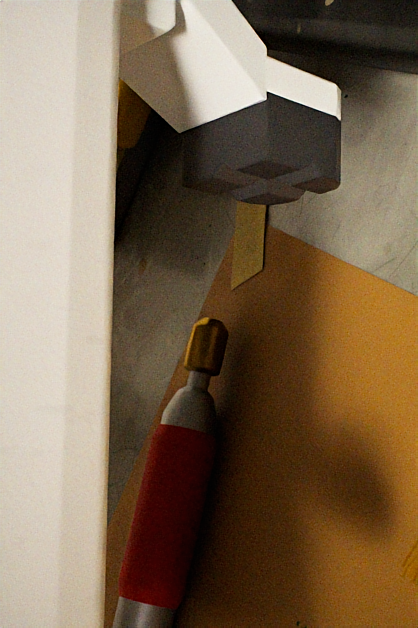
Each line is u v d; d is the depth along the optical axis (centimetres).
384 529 23.1
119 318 41.5
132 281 41.5
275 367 29.5
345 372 26.4
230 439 30.5
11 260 9.1
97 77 10.0
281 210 32.2
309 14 28.0
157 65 13.2
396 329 25.0
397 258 26.0
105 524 9.6
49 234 9.4
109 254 10.0
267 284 31.4
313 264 29.4
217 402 31.9
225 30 12.5
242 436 29.9
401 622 21.7
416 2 23.3
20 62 9.4
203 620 28.7
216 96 13.3
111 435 38.6
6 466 8.8
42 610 8.9
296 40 29.2
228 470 30.0
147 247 41.2
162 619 29.2
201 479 30.1
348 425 25.5
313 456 26.5
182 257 37.8
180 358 35.2
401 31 23.6
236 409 30.7
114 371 40.2
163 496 29.6
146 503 29.8
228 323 32.9
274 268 31.3
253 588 27.0
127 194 44.1
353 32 25.7
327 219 29.6
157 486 29.8
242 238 33.8
